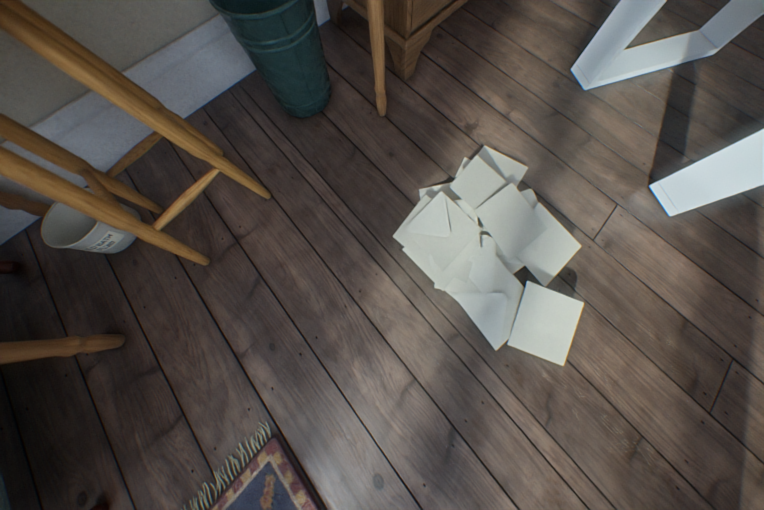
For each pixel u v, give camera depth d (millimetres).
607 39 646
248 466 455
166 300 560
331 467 459
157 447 471
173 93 672
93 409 493
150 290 568
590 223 608
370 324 538
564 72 771
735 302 544
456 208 572
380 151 684
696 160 662
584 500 439
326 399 494
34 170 301
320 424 481
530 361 511
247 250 596
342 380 504
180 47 628
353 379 505
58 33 339
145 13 554
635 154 671
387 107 735
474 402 489
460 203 579
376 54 544
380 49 535
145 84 620
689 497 438
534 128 703
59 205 542
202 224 620
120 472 461
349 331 534
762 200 622
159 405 494
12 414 492
